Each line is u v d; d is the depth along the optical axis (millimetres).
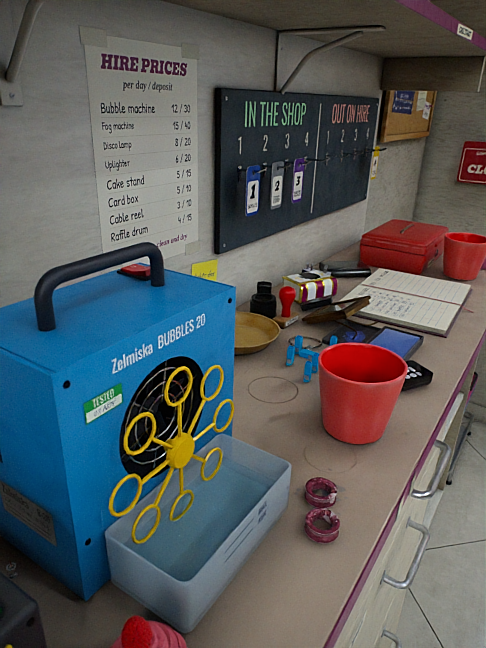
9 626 260
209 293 454
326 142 1134
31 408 343
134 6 614
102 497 387
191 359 446
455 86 1261
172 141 730
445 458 713
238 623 397
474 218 1972
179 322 414
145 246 437
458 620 1360
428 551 1568
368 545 471
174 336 412
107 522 400
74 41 558
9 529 440
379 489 540
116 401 371
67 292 446
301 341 818
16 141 531
